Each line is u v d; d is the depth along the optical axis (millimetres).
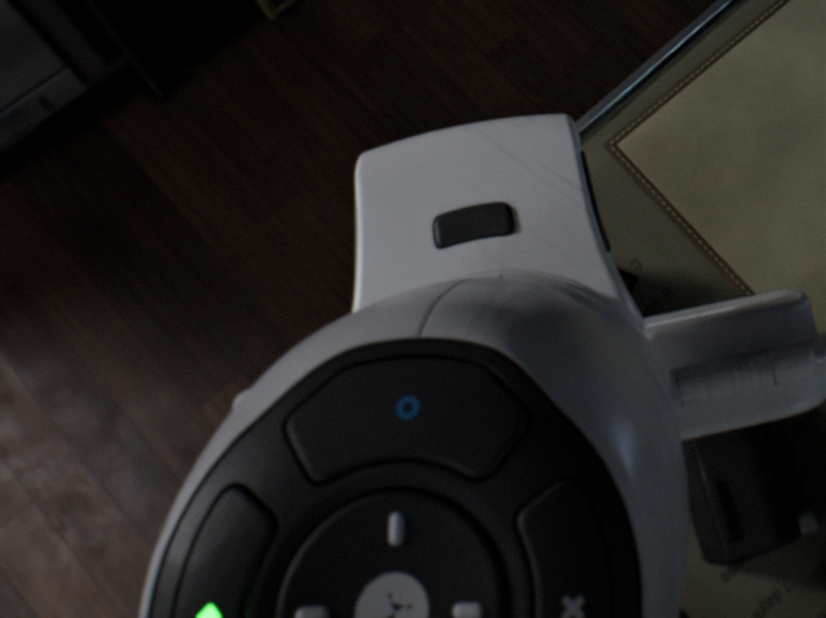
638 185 762
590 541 163
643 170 760
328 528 161
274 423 169
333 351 179
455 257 306
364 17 1778
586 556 161
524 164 319
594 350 198
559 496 164
